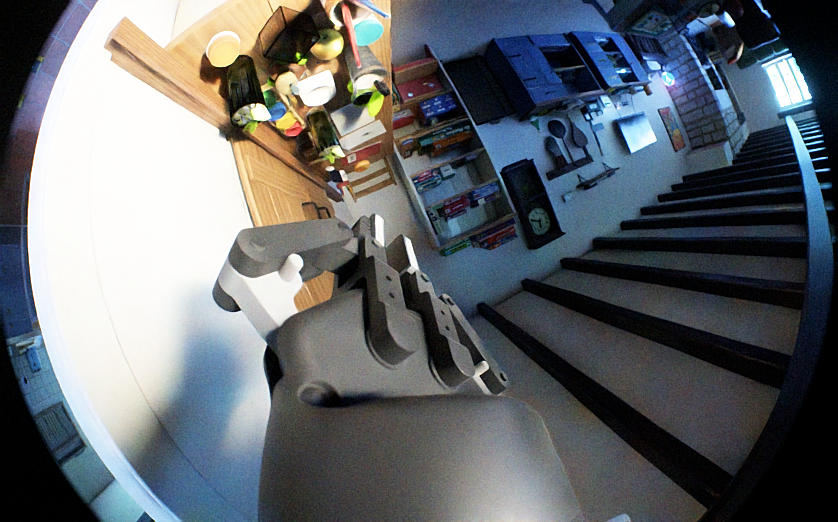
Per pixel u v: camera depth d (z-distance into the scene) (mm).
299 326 57
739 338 391
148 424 97
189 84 272
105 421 54
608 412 590
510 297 2250
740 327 418
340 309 71
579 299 1413
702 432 273
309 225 89
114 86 129
